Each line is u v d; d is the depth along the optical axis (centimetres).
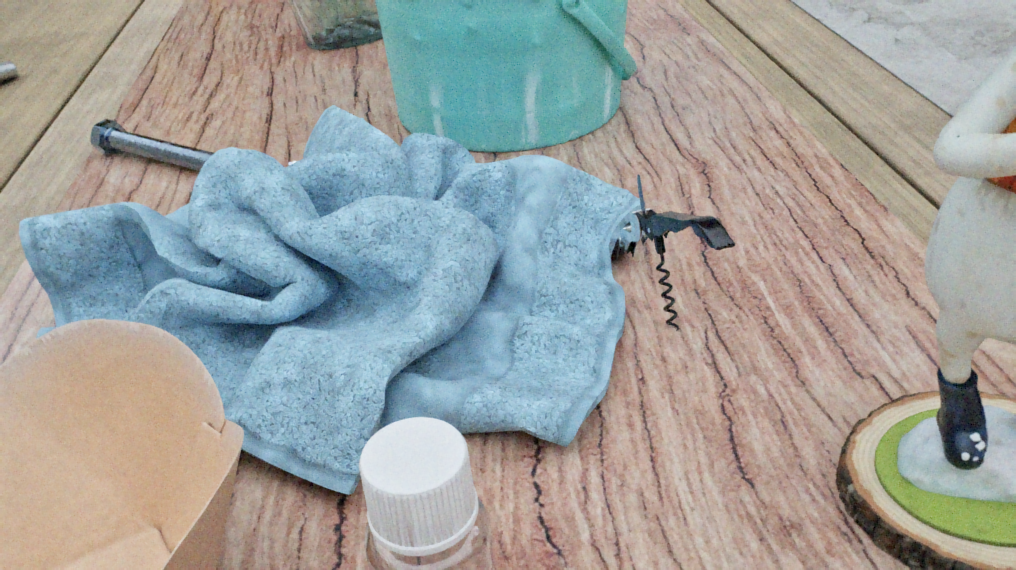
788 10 80.1
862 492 31.2
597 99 59.2
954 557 28.7
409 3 54.1
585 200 45.9
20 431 32.0
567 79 56.4
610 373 38.2
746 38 74.7
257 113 67.2
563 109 57.6
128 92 72.9
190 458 31.2
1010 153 21.6
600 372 38.0
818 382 37.9
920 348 39.3
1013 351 38.7
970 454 29.1
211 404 30.3
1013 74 22.4
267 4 91.8
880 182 52.6
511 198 46.7
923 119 59.4
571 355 38.6
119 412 32.3
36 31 90.4
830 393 37.3
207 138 63.9
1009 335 25.5
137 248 44.1
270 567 31.7
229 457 28.9
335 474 33.4
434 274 37.9
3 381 31.9
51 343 31.8
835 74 66.9
